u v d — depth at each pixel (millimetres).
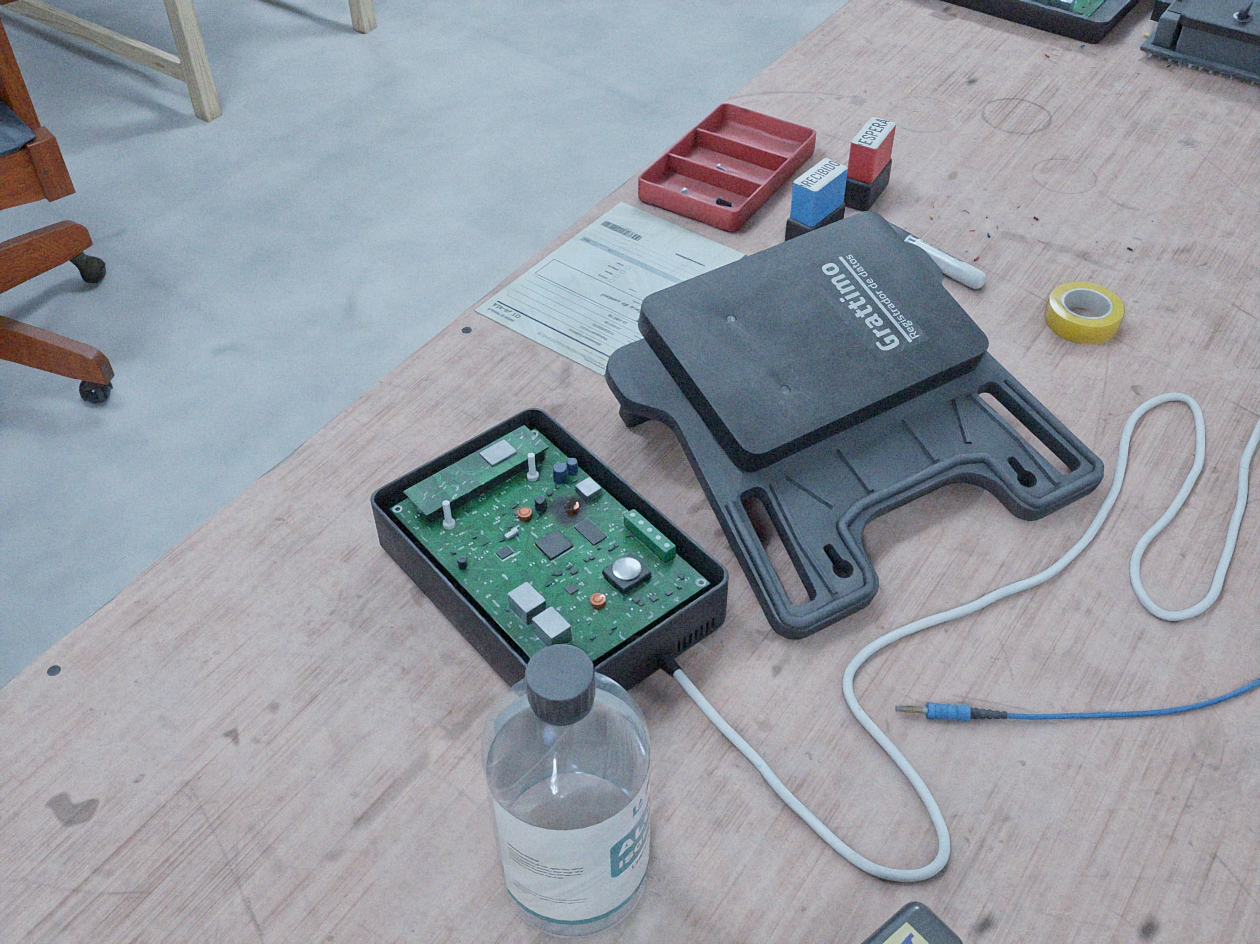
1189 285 1129
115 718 822
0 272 2318
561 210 2660
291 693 834
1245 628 865
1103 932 717
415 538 924
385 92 3007
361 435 1004
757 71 3062
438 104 2967
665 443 995
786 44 3155
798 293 969
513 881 689
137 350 2354
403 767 795
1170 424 1005
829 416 910
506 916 726
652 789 782
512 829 642
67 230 2407
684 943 714
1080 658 848
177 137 2875
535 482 911
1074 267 1149
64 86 3040
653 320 938
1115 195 1229
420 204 2680
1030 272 1145
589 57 3118
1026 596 885
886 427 944
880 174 1206
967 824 764
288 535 931
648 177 1229
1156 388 1035
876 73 1398
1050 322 1086
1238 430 1000
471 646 860
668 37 3186
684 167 1244
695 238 1183
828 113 1340
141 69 3095
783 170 1229
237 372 2309
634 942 715
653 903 731
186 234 2611
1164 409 1017
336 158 2808
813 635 864
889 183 1247
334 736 811
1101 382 1040
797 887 737
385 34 3210
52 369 2192
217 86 3034
